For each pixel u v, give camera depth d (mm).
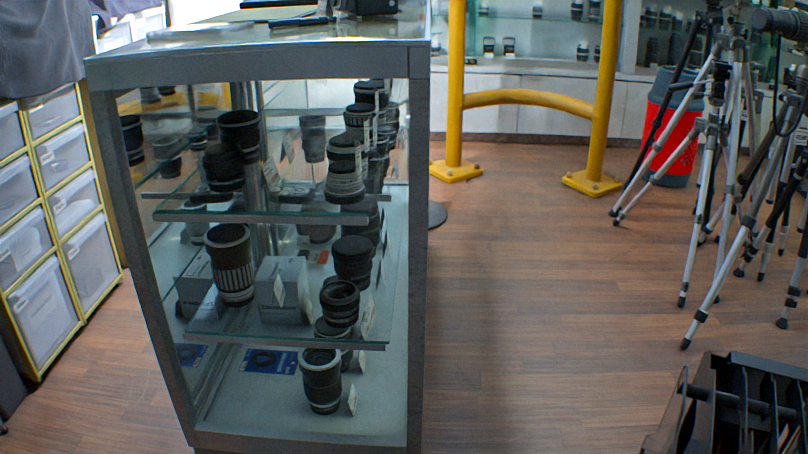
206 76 615
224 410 979
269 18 814
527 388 1351
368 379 1060
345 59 596
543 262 1913
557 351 1477
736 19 1540
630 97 2891
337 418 966
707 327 1527
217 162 760
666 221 2191
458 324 1604
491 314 1645
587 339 1517
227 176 773
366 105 976
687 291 1617
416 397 833
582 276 1822
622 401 1284
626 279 1795
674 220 2199
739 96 1567
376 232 1011
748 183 1813
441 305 1694
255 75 611
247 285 884
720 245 1631
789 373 630
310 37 615
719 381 780
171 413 1274
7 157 1185
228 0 2395
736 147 1585
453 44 2362
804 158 1424
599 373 1385
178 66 610
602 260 1915
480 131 3069
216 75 614
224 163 760
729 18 1497
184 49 600
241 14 934
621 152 2991
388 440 908
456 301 1711
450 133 2571
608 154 2955
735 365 722
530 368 1419
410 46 585
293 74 608
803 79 1226
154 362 1447
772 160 1296
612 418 1235
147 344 1518
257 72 609
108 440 1176
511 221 2209
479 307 1679
